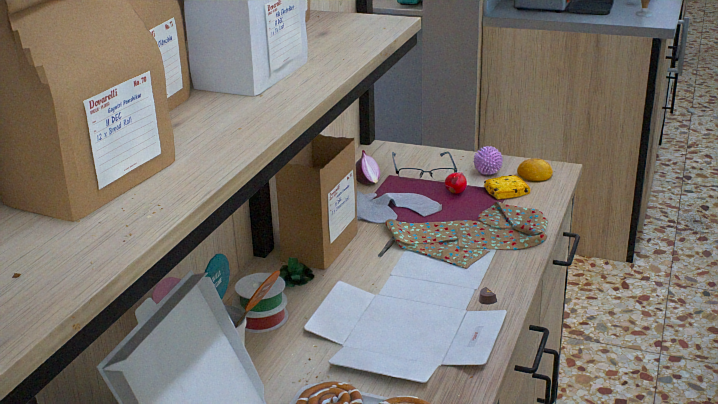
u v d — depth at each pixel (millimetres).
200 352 1047
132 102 832
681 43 3616
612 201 3317
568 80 3186
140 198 839
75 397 1225
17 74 769
